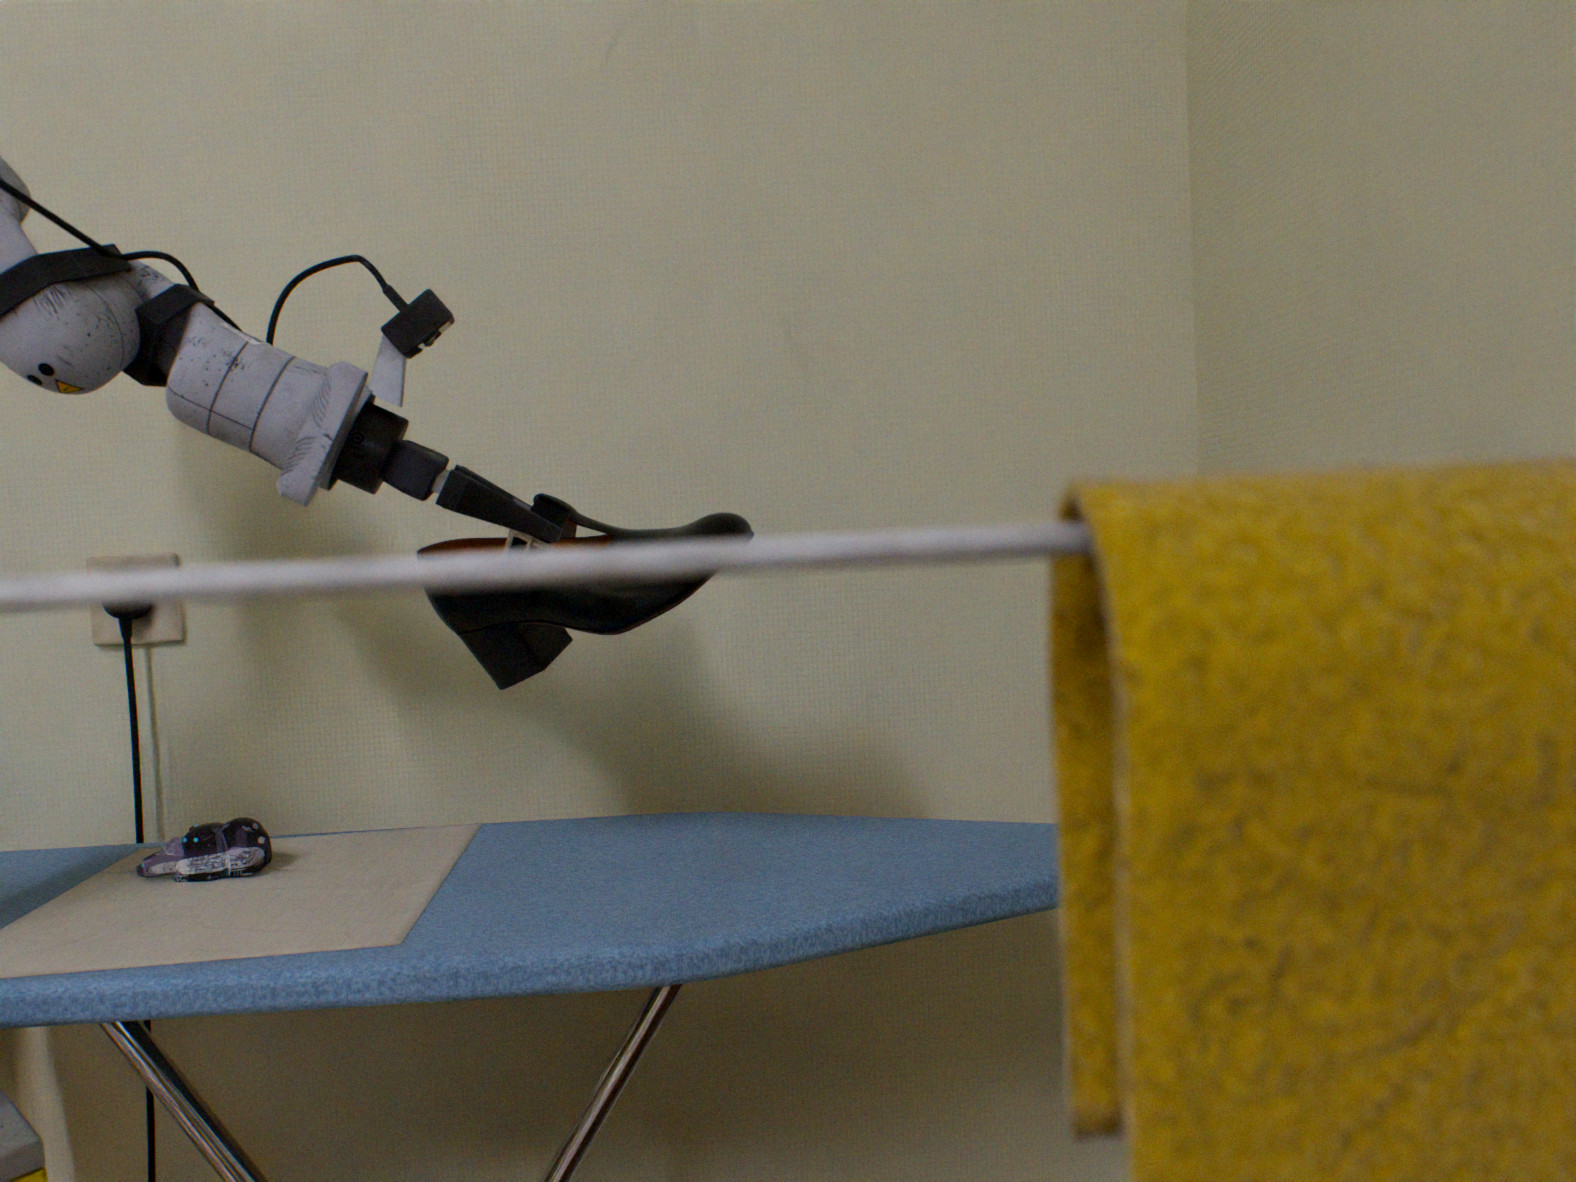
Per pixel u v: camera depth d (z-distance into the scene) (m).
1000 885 0.769
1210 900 0.179
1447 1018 0.183
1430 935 0.182
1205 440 1.032
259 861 0.871
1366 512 0.187
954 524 1.047
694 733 1.050
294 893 0.823
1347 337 0.779
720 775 1.053
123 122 1.006
